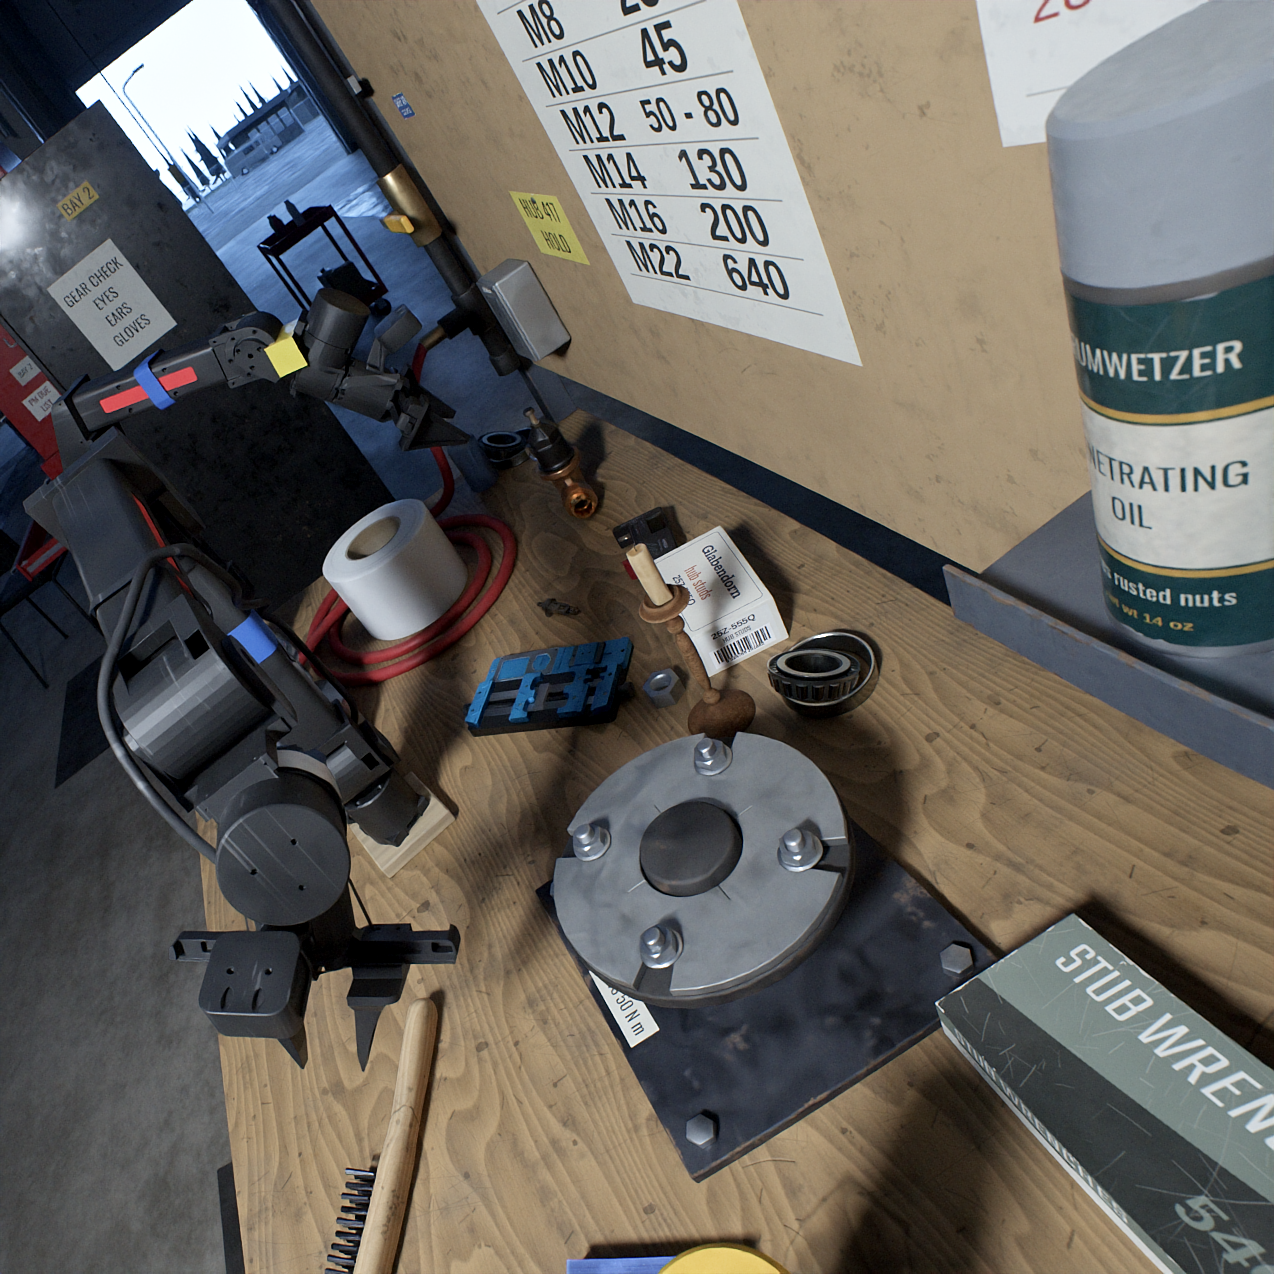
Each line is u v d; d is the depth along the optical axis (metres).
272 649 0.695
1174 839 0.440
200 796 0.427
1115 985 0.382
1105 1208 0.353
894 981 0.472
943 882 0.504
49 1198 1.928
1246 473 0.236
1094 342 0.240
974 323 0.392
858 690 0.625
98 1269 1.700
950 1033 0.432
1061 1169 0.376
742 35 0.400
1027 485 0.430
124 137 2.003
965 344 0.407
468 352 4.404
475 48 0.674
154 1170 1.820
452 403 4.016
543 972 0.639
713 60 0.433
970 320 0.393
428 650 1.015
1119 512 0.272
